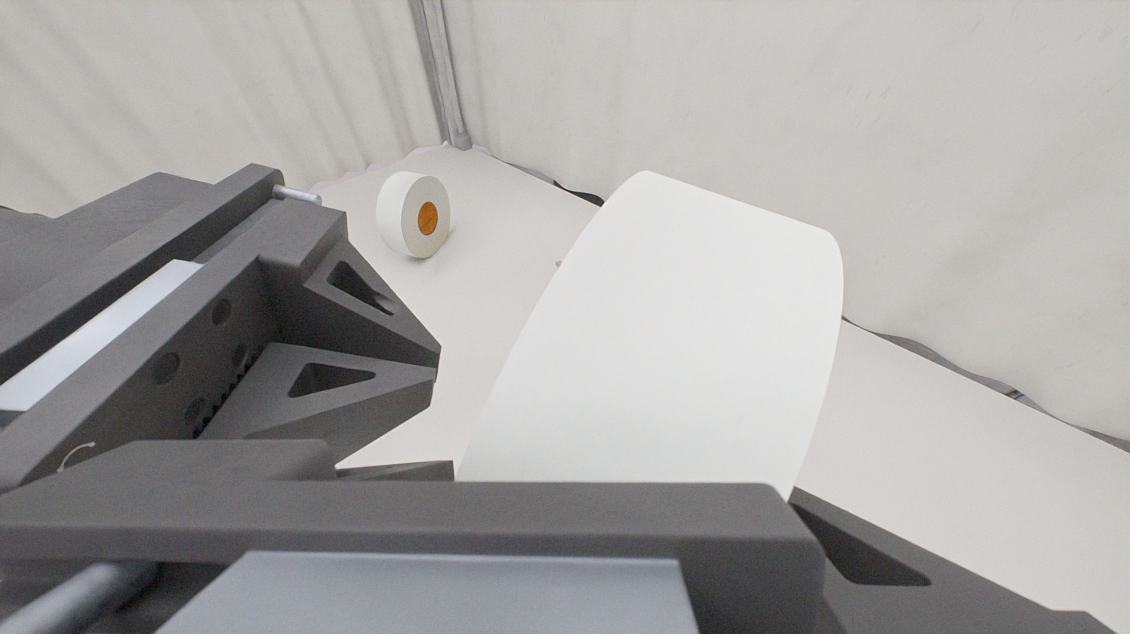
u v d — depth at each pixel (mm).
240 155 771
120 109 611
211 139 727
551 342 66
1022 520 435
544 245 773
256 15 677
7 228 77
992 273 511
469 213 847
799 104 529
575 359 64
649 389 61
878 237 571
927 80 443
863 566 58
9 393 54
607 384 62
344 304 99
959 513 438
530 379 65
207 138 720
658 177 98
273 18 707
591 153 854
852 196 559
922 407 536
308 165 883
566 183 931
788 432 56
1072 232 442
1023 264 486
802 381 59
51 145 577
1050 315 485
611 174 830
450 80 970
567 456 62
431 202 685
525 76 845
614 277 69
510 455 65
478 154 1063
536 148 960
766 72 547
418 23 897
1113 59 349
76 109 571
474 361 563
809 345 61
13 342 57
